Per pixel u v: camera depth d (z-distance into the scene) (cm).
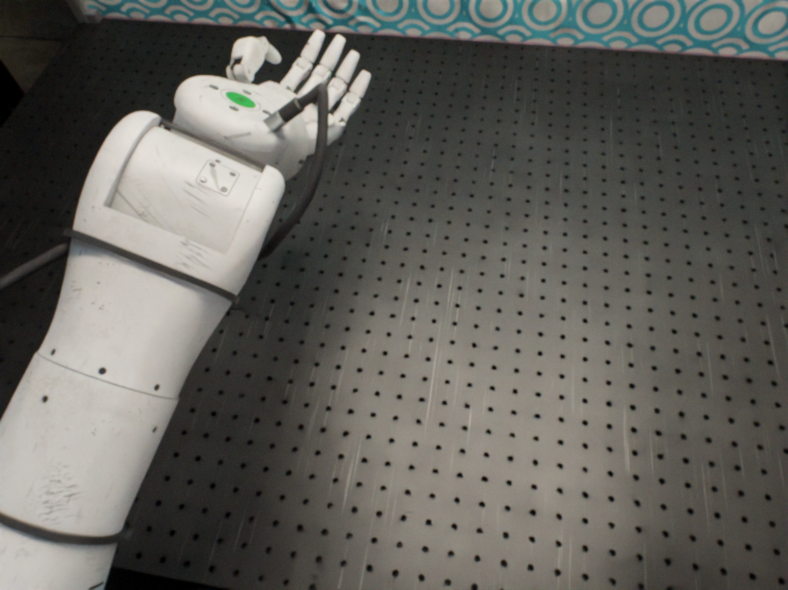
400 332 70.0
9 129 92.3
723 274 72.2
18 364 70.2
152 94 95.5
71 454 29.3
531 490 59.6
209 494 60.9
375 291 73.2
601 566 55.7
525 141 85.7
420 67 95.7
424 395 65.6
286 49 99.8
